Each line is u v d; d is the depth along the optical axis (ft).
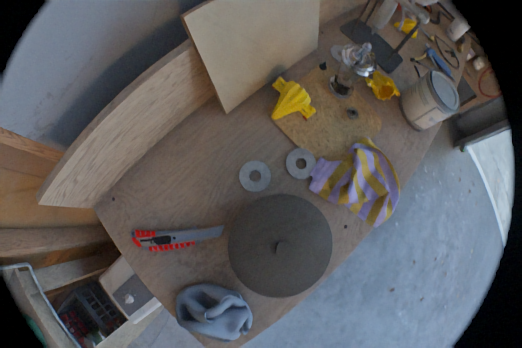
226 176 1.312
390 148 1.347
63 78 0.810
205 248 1.242
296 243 1.083
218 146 1.342
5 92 0.513
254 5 0.855
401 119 1.387
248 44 1.039
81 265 2.507
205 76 1.155
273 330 3.720
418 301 3.721
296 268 1.064
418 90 1.147
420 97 1.140
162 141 1.348
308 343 3.649
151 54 1.212
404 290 3.796
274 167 1.322
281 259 1.068
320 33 1.507
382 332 3.625
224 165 1.323
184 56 0.899
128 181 1.305
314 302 3.819
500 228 3.925
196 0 1.065
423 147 1.352
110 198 1.286
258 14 0.915
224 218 1.272
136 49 1.084
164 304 1.177
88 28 0.712
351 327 3.690
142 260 1.223
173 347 3.613
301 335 3.690
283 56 1.298
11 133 0.711
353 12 1.577
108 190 1.283
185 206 1.282
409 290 3.789
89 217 2.726
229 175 1.313
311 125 1.354
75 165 0.855
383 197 1.249
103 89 1.124
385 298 3.784
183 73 0.998
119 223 1.260
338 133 1.347
